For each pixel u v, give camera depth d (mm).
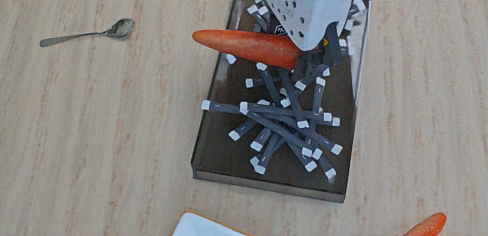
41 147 725
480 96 753
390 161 713
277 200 692
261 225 679
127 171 710
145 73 772
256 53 688
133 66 777
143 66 777
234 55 773
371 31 799
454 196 693
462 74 768
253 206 689
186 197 694
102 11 818
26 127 738
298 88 726
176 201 692
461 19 807
